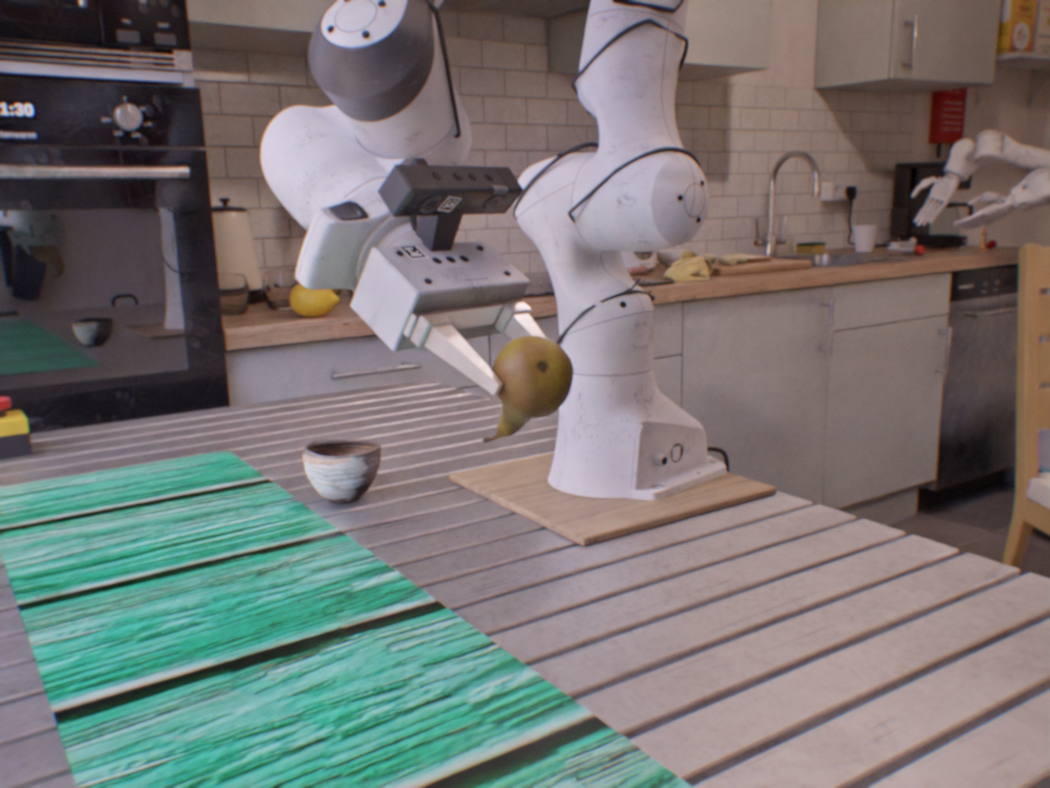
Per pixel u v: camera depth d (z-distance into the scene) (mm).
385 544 980
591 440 1076
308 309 1902
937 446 3233
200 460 1299
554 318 2228
